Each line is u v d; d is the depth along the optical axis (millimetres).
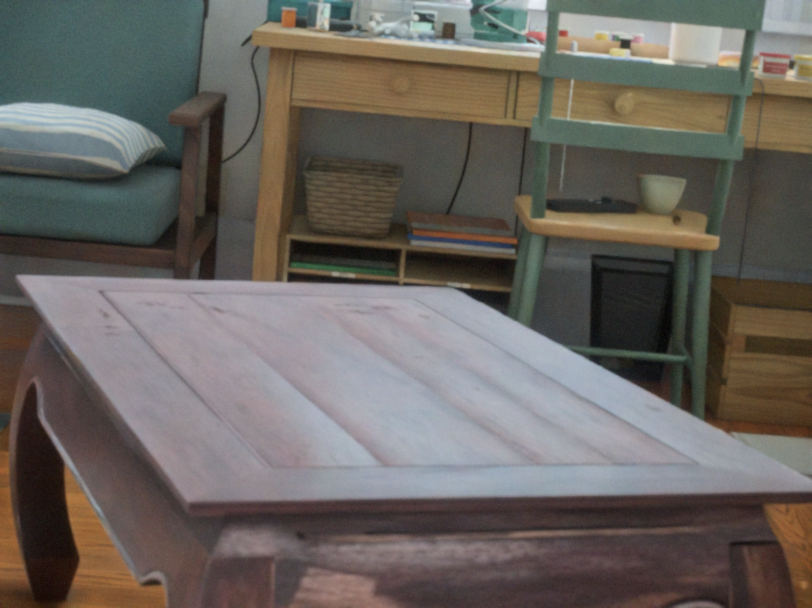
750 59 3254
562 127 3301
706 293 3398
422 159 4321
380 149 4315
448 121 4304
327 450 1695
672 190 3579
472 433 1809
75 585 2504
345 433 1763
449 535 1633
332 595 1585
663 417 1956
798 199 4348
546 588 1659
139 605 2452
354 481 1602
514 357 2197
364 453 1697
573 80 3602
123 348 2040
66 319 2166
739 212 4353
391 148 4315
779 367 3841
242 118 4298
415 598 1613
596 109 3613
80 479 2005
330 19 3886
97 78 3938
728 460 1800
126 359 1988
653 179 3664
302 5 4026
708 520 1733
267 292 2463
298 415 1815
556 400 1988
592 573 1677
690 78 3251
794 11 4243
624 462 1754
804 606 2708
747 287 4203
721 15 3217
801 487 1725
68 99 3933
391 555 1608
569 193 4340
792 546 3001
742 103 3281
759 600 1740
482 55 3552
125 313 2234
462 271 4055
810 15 4266
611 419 1924
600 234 3355
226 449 1666
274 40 3543
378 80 3598
